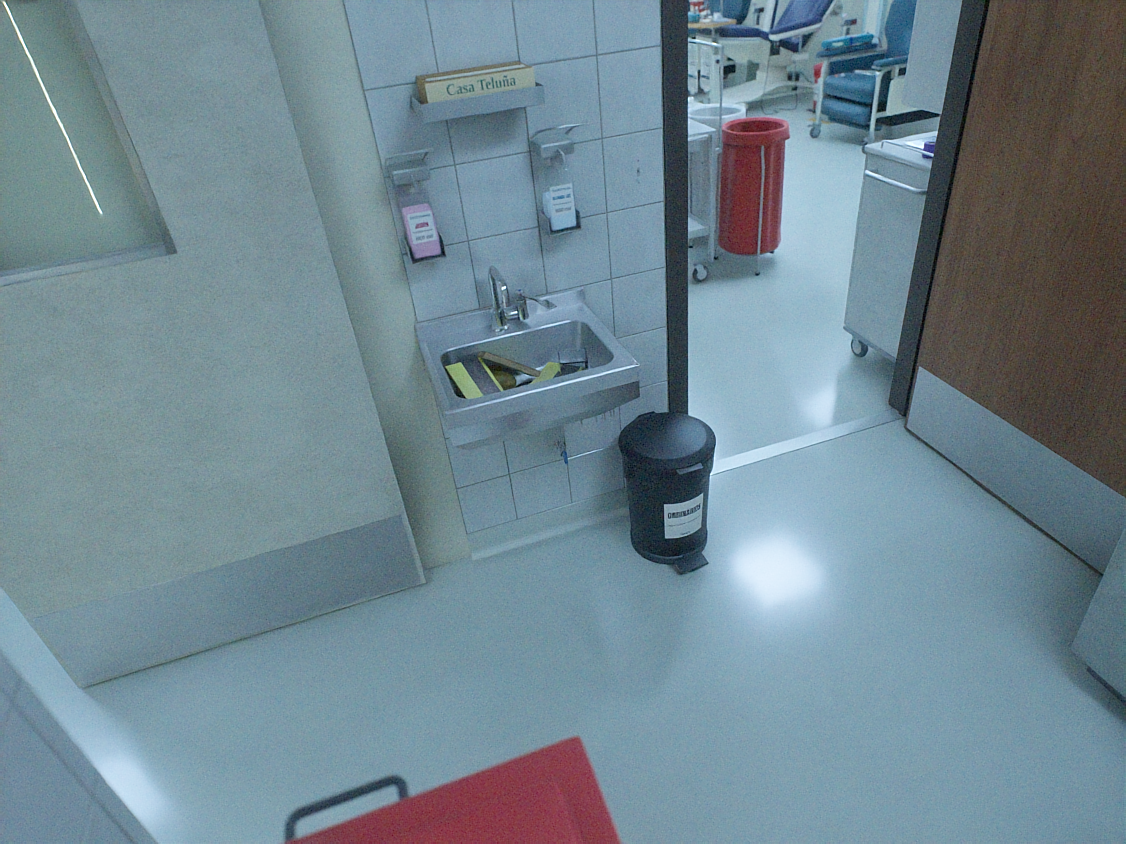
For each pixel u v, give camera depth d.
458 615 2.335
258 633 2.330
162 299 1.728
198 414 1.899
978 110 2.217
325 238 1.777
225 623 2.267
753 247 4.193
